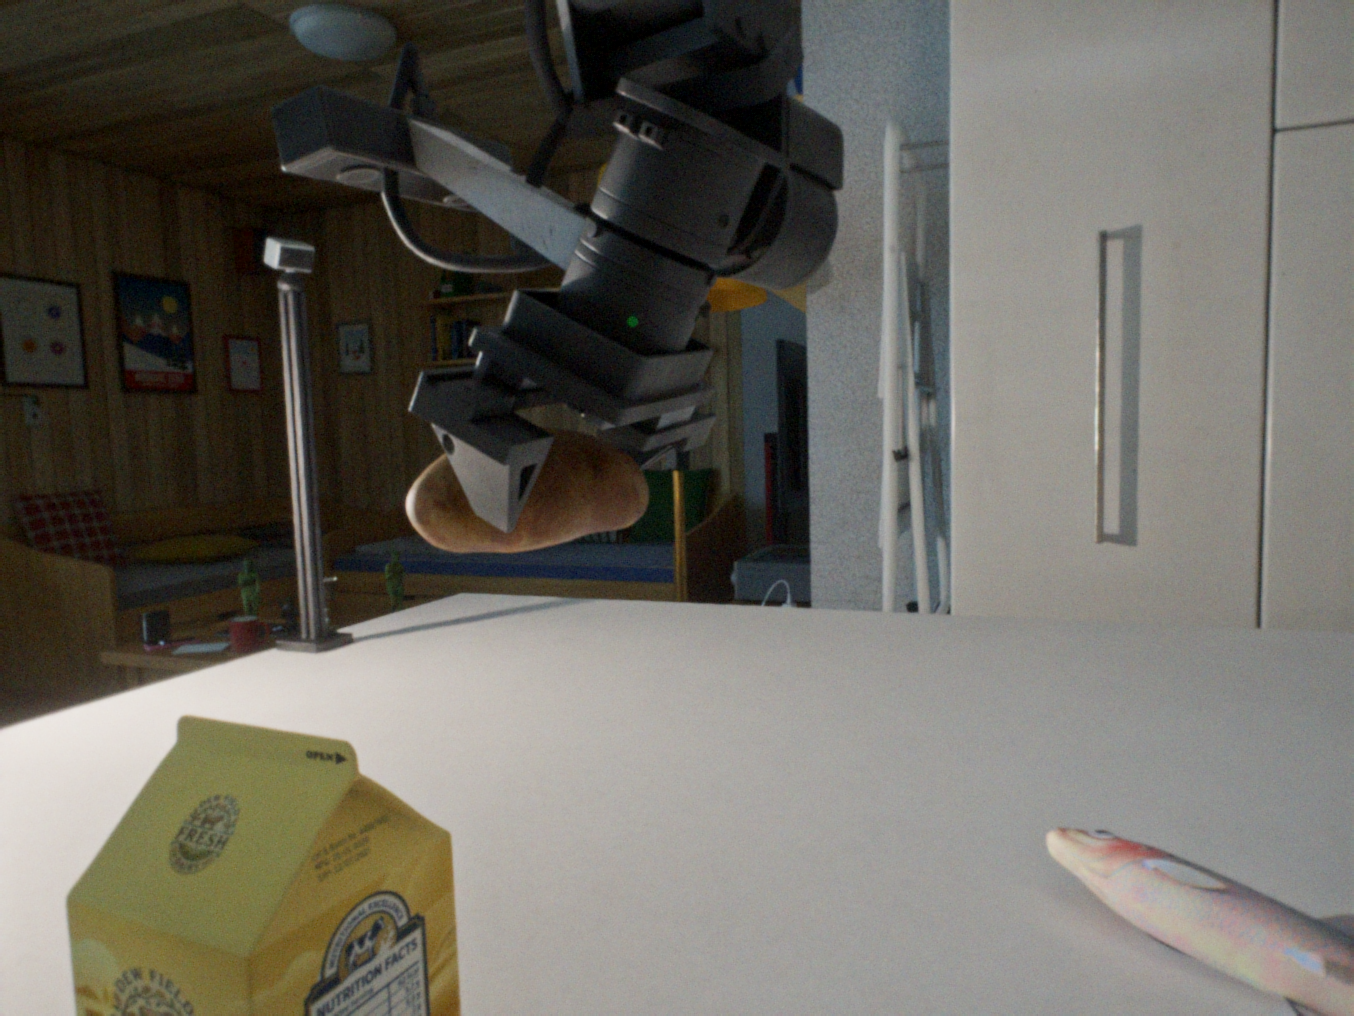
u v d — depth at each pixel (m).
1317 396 1.181
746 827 0.544
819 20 1.928
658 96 0.326
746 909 0.451
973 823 0.541
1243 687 0.795
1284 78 1.162
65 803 0.612
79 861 0.525
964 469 1.349
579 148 4.550
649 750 0.681
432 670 0.934
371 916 0.275
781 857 0.505
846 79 1.919
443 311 5.252
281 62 3.418
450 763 0.666
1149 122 1.221
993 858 0.496
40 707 3.726
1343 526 1.184
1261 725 0.696
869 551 1.995
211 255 5.140
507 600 1.320
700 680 0.867
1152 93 1.217
